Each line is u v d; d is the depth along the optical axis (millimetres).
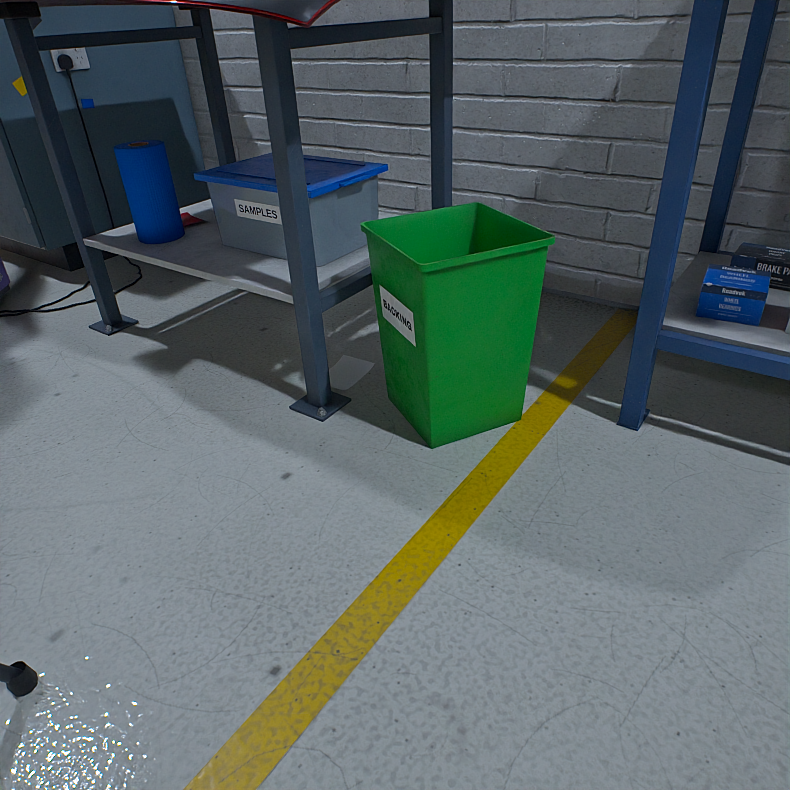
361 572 965
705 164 1463
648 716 754
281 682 811
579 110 1571
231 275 1343
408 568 966
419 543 1010
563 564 962
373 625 880
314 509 1091
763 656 815
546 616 882
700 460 1160
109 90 2093
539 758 718
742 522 1021
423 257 1271
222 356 1593
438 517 1059
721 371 1427
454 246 1291
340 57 1904
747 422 1255
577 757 717
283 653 849
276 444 1260
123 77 2120
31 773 727
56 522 1091
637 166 1552
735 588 909
